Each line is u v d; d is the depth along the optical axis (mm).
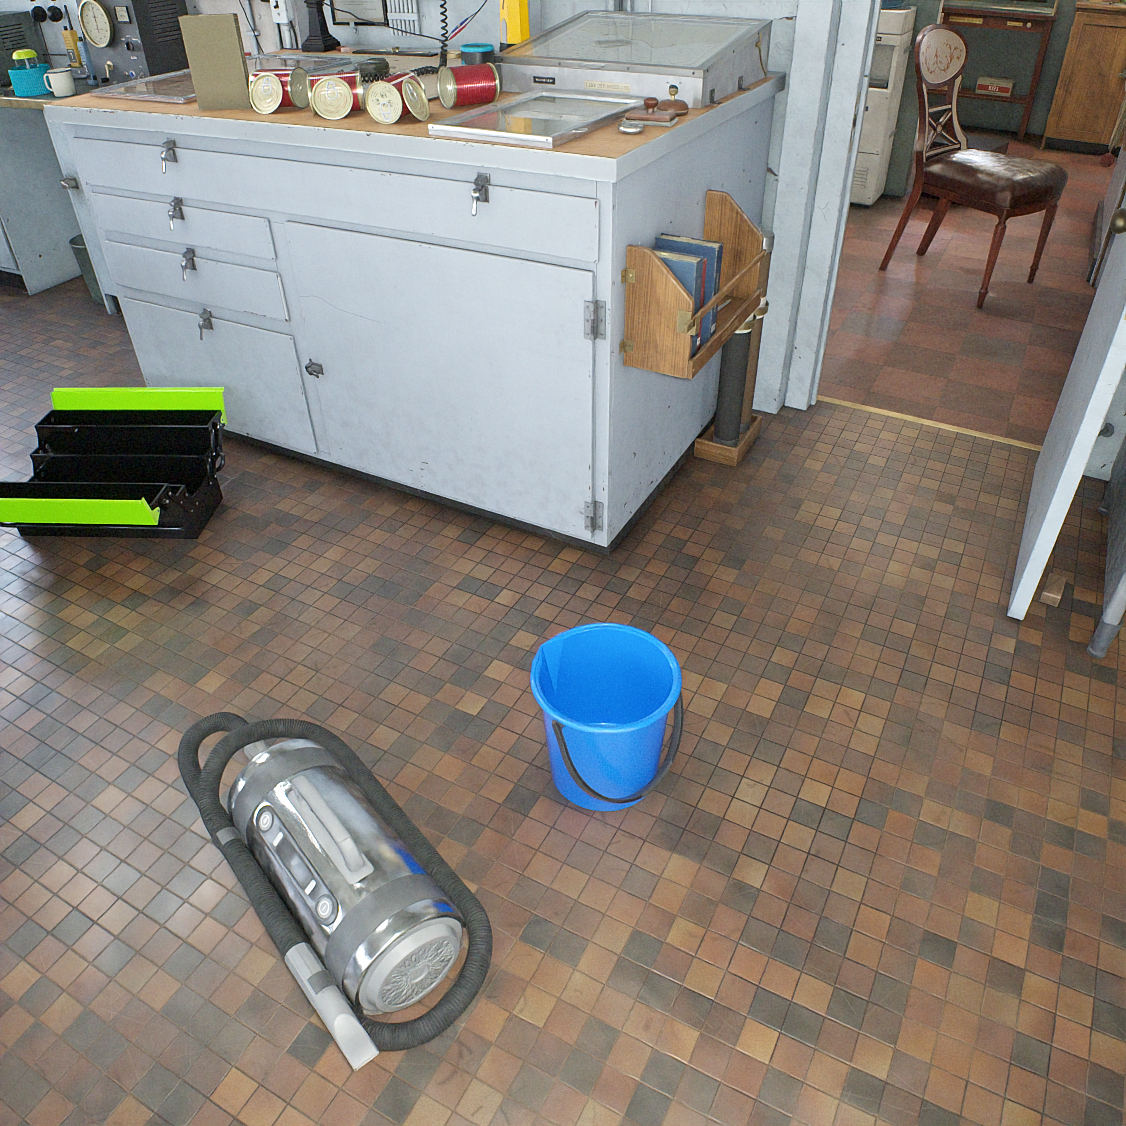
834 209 2460
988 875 1524
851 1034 1315
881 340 3290
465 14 2653
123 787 1702
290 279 2200
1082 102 5467
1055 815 1619
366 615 2099
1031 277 3738
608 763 1546
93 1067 1283
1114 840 1571
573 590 2161
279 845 1327
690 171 1979
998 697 1858
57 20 3397
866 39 2192
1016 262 3971
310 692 1902
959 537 2309
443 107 1979
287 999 1371
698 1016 1344
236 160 2050
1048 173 3345
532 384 2000
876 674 1920
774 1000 1361
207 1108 1240
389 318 2096
